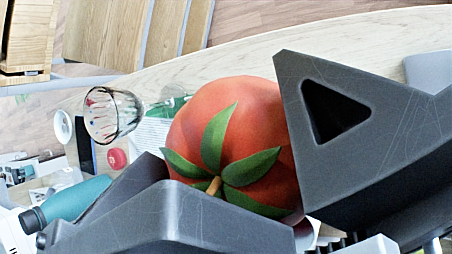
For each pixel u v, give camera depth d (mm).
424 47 315
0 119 2666
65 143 659
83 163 649
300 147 51
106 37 893
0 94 445
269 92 79
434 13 296
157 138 530
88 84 702
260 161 70
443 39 298
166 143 92
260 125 73
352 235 54
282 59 69
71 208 488
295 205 76
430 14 300
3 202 702
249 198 75
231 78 86
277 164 72
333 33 371
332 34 372
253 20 1149
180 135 85
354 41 360
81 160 651
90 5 912
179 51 1062
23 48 470
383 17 334
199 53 466
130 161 578
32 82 525
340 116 68
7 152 2684
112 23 872
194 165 82
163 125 518
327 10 1013
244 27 1171
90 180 574
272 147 72
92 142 622
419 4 839
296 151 51
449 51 284
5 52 654
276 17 1106
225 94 78
